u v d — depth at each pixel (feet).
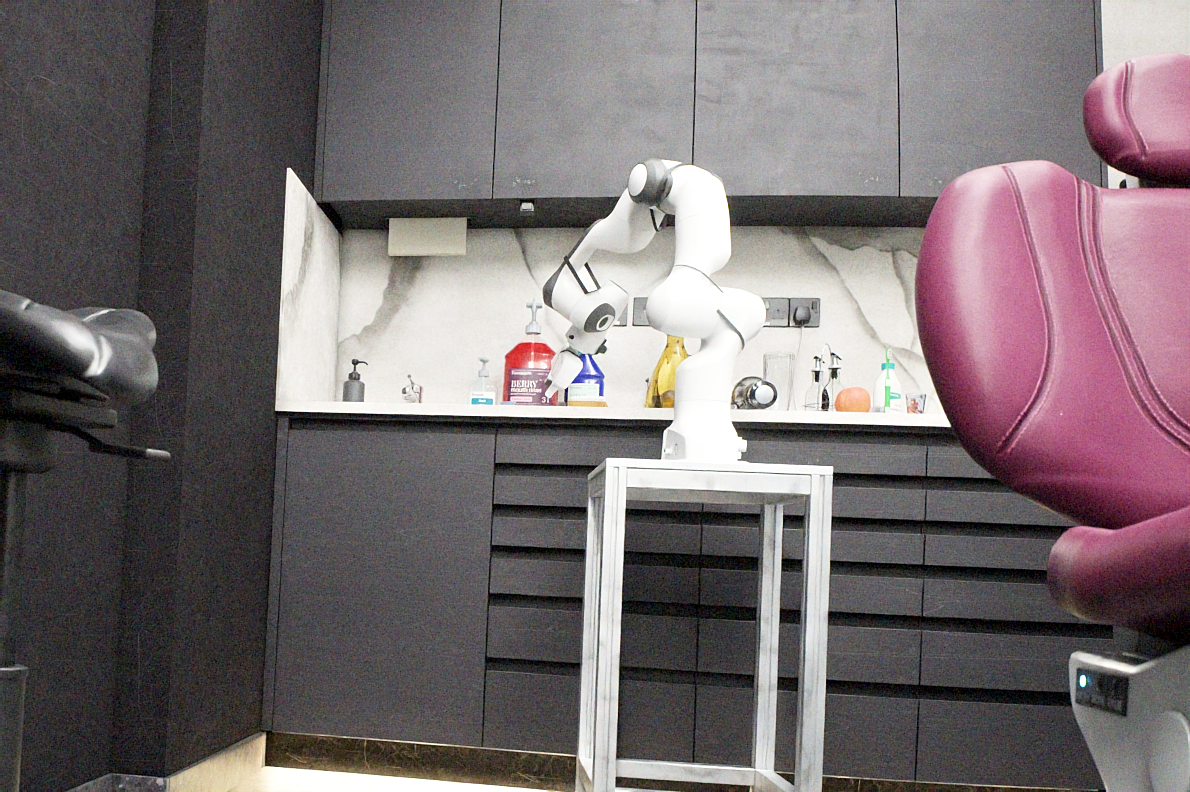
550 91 9.974
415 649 9.171
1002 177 4.022
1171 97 4.097
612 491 7.024
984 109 9.282
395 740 9.299
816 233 10.604
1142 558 2.677
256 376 8.880
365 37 10.311
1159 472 3.600
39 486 6.296
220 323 8.006
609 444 8.960
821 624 6.878
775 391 8.760
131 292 7.403
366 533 9.291
